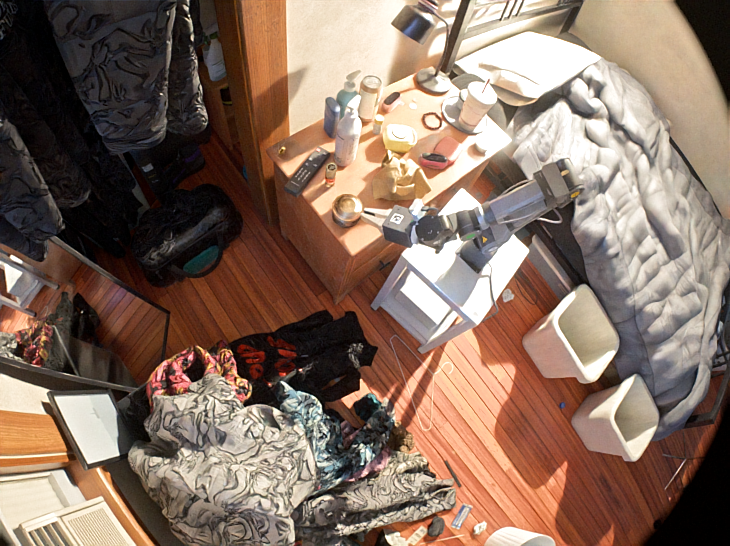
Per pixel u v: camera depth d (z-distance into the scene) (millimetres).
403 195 1052
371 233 1047
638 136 1285
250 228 1724
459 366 1544
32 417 657
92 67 405
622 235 1194
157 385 951
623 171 1349
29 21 395
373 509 1055
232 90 1064
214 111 1687
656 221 1205
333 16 919
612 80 1457
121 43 395
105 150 1109
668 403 1065
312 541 939
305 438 867
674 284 1136
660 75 1444
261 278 1644
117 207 1318
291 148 1135
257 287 1629
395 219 931
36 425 653
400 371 1530
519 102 1383
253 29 782
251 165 1378
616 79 1458
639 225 1180
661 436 1054
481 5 1153
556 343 1270
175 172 1717
